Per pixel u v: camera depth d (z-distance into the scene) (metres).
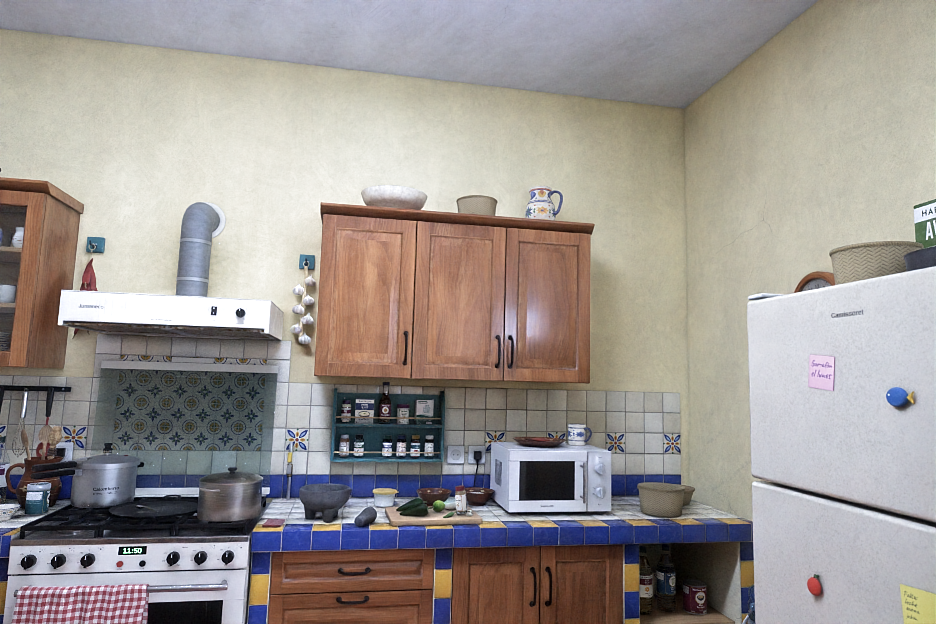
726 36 2.700
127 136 2.852
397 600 2.289
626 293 3.227
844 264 1.531
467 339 2.707
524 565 2.391
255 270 2.892
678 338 3.253
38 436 2.554
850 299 1.323
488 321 2.740
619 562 2.461
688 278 3.282
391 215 2.709
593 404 3.117
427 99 3.142
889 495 1.204
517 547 2.393
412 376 2.643
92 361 2.720
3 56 2.791
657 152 3.352
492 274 2.761
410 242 2.707
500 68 3.031
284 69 3.023
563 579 2.416
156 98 2.895
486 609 2.346
